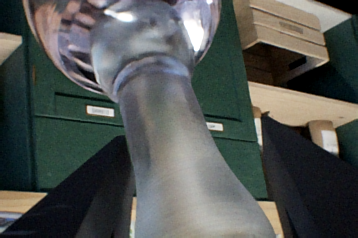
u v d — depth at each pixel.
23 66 1.418
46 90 1.411
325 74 2.527
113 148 0.109
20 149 1.383
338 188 0.084
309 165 0.092
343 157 2.413
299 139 0.101
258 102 2.055
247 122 1.807
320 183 0.087
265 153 0.113
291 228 0.098
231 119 1.779
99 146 1.453
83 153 1.418
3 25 1.552
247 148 1.770
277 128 0.106
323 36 2.554
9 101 1.462
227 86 1.816
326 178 0.088
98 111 1.483
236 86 1.830
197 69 1.760
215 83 1.788
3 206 1.247
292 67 2.675
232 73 1.847
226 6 1.931
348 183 0.085
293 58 2.464
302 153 0.096
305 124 2.362
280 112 2.184
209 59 1.806
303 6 2.321
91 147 1.438
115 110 1.519
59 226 0.087
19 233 0.086
